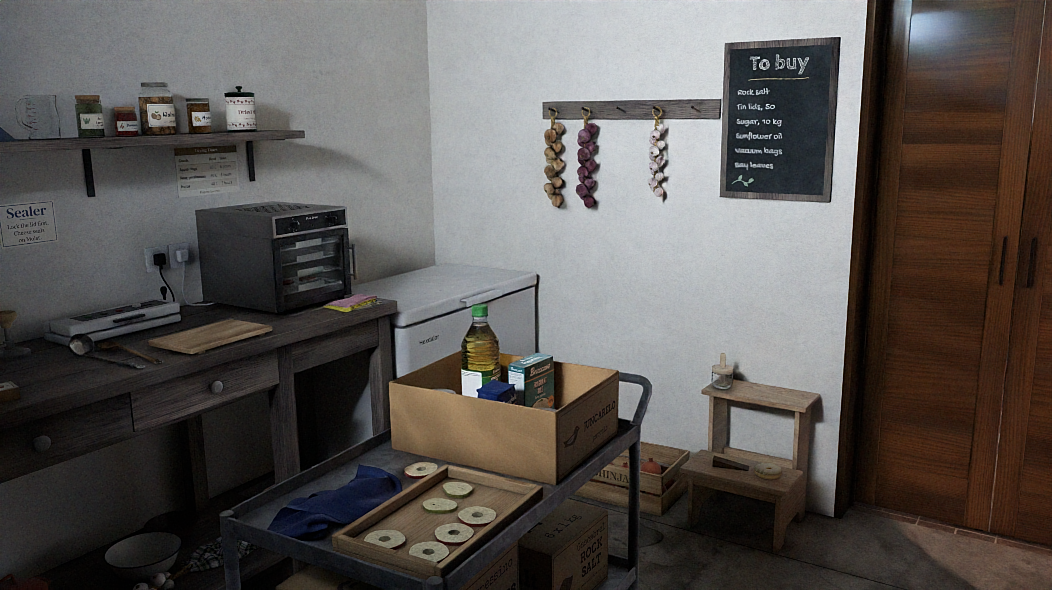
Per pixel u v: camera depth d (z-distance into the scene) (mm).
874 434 3383
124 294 2899
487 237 4051
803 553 3100
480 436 1738
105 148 2791
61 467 2779
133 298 2928
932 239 3149
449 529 1474
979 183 3033
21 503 2684
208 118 2911
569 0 3597
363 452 1839
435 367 1976
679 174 3467
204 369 2491
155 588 2579
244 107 3023
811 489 3398
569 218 3786
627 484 3441
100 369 2329
